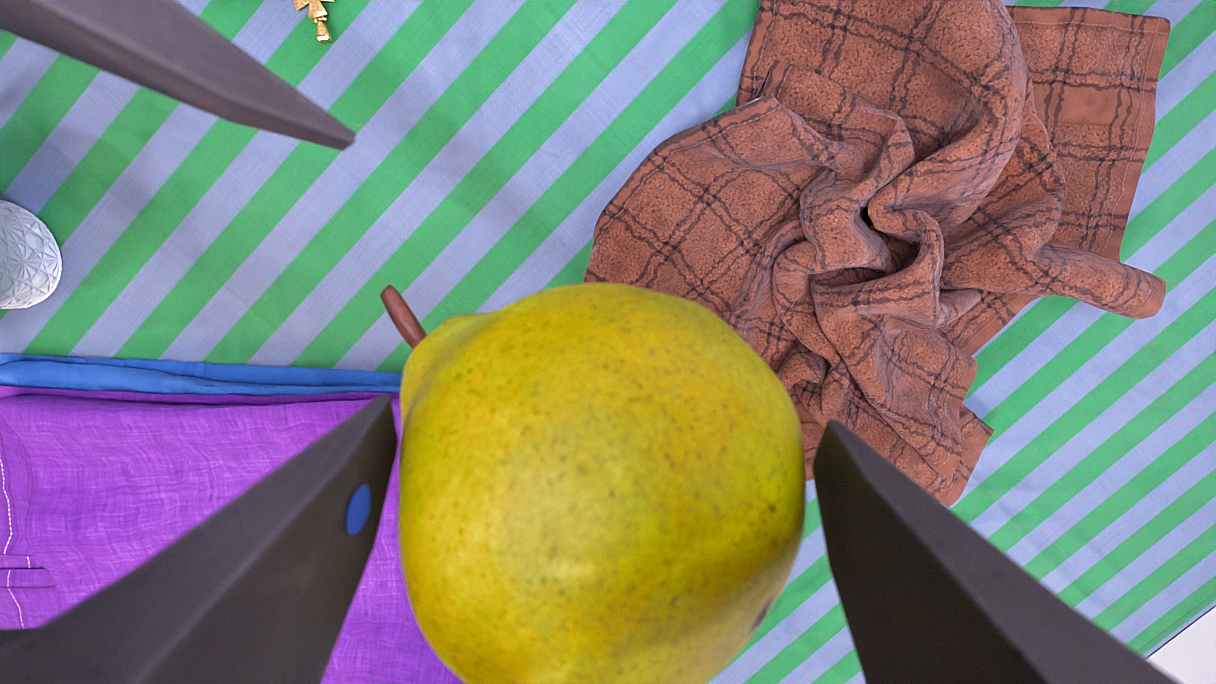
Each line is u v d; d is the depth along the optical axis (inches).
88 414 13.27
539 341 3.30
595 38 13.21
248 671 2.46
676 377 3.14
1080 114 13.93
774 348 14.99
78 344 14.16
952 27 11.11
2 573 15.03
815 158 12.50
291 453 14.11
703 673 3.33
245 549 2.44
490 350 3.41
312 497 2.75
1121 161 14.27
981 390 15.78
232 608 2.30
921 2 11.24
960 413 15.20
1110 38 13.59
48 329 14.04
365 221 13.86
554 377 3.08
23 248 12.85
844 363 13.95
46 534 13.94
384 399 3.57
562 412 2.98
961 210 13.39
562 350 3.18
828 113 12.70
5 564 15.06
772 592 3.48
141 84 3.47
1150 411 16.21
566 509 2.87
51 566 14.42
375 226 13.90
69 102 12.92
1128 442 16.40
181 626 2.10
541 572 2.86
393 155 13.55
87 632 2.05
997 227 13.18
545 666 3.00
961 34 11.07
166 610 2.15
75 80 12.83
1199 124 14.43
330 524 2.95
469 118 13.46
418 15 12.91
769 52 12.92
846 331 13.28
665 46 13.33
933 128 12.67
